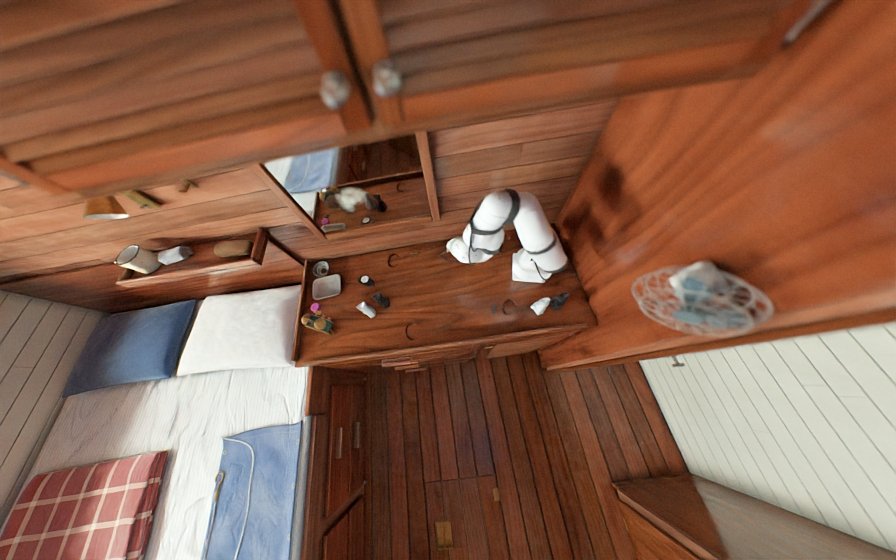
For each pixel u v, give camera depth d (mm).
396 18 250
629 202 658
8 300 1064
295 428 986
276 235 973
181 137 332
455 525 1306
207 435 1018
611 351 840
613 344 824
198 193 742
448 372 1677
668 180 534
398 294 1047
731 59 319
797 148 331
